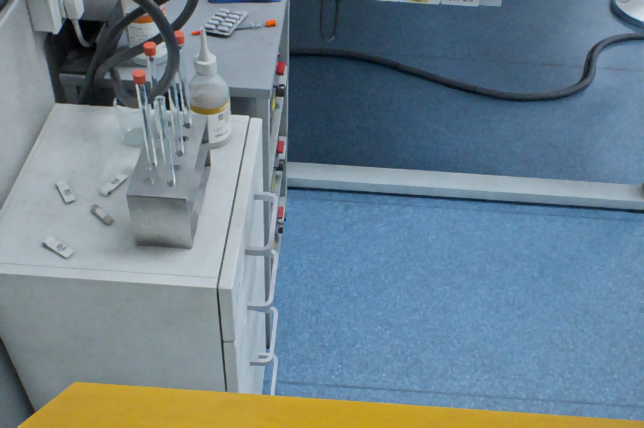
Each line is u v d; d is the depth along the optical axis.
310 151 2.151
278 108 1.489
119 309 0.933
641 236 1.966
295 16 2.677
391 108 2.314
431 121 2.276
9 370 1.077
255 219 1.143
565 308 1.782
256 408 0.361
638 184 2.112
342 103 2.321
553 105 2.363
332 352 1.664
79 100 1.136
